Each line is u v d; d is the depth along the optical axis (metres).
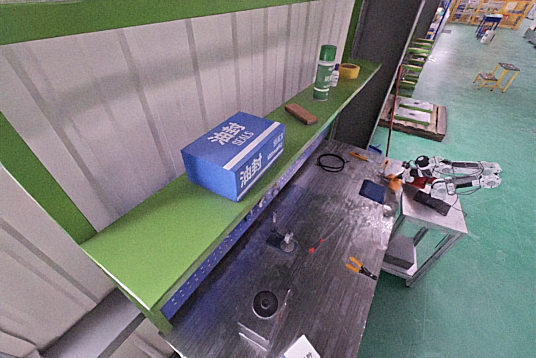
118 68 0.607
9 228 0.534
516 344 1.626
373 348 1.583
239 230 1.147
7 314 0.602
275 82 1.315
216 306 0.993
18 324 0.637
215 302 1.005
